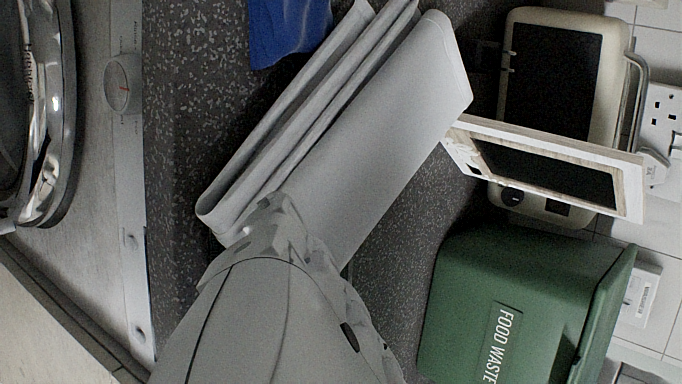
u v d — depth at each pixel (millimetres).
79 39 535
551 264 610
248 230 133
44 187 563
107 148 517
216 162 375
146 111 354
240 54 367
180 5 319
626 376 938
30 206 586
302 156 371
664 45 670
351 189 407
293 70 411
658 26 670
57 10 492
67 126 530
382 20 404
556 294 582
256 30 363
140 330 541
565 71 612
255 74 382
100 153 529
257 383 56
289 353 63
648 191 692
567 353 577
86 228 587
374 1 465
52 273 693
